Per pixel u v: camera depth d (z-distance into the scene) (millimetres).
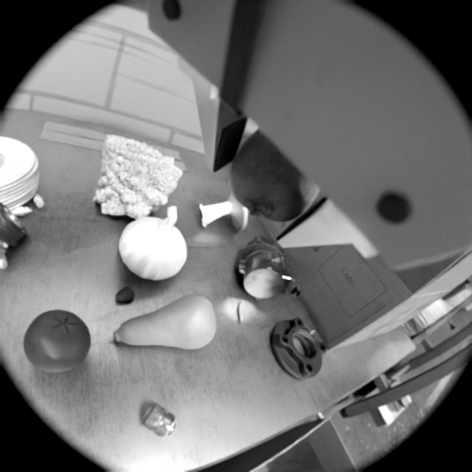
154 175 362
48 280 274
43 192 365
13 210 302
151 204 384
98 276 313
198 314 271
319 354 373
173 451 211
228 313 373
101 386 225
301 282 486
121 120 652
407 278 315
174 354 288
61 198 375
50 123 511
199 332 267
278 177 102
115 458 182
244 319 379
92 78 544
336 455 604
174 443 217
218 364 305
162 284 354
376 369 432
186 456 212
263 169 102
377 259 357
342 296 402
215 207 491
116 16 456
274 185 103
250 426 263
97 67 530
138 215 373
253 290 404
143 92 617
